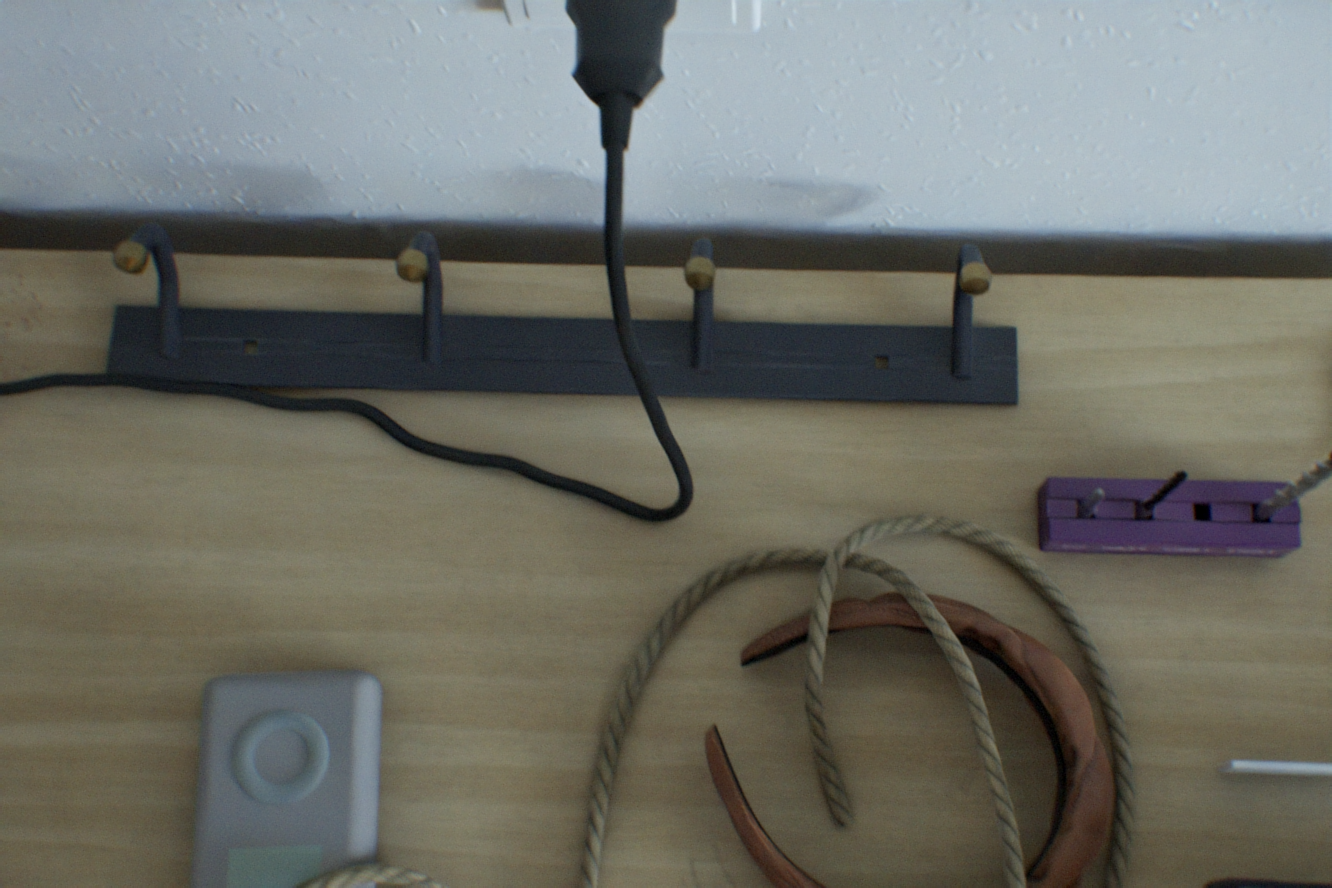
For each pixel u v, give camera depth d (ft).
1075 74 1.981
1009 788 2.216
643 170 2.276
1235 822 2.205
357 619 2.277
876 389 2.339
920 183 2.295
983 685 2.251
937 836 2.201
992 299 2.389
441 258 2.625
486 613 2.278
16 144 2.264
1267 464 2.326
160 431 2.345
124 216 2.498
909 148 2.187
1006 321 2.381
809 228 2.462
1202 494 2.228
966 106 2.066
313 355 2.357
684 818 2.208
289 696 2.166
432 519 2.312
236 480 2.327
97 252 2.413
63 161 2.312
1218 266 2.579
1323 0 1.813
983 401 2.334
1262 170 2.235
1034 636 2.267
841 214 2.408
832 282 2.397
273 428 2.345
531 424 2.345
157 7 1.892
